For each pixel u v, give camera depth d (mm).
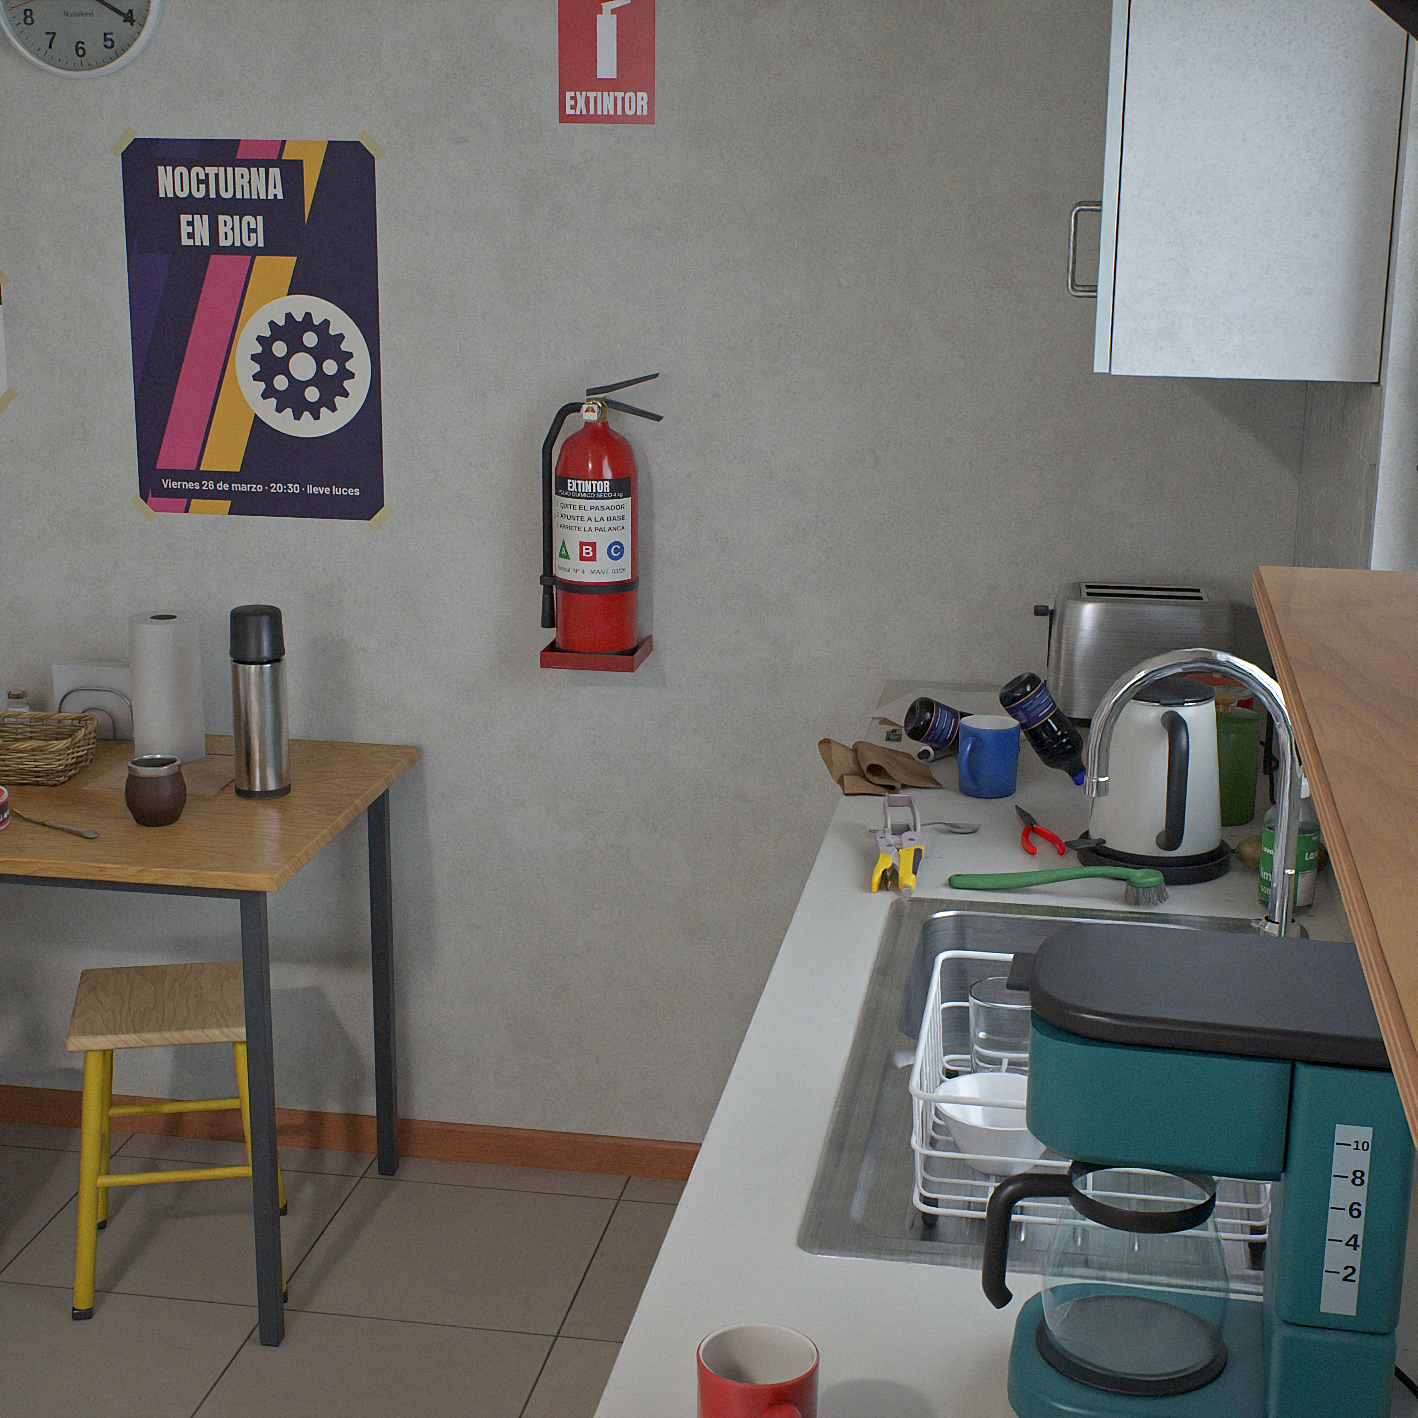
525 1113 3938
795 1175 1931
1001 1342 1672
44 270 3704
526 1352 3362
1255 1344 1596
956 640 3604
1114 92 2562
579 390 3605
